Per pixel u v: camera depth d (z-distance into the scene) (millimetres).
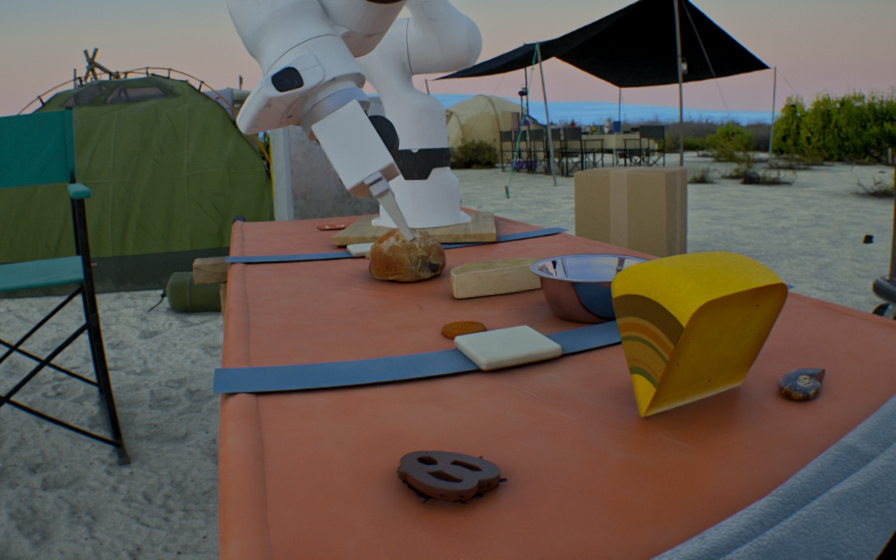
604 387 388
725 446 282
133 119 3262
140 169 3114
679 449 289
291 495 268
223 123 3322
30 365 1801
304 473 291
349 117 531
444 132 1083
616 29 10707
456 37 1021
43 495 1013
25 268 1323
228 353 482
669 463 277
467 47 1026
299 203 1877
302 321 578
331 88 540
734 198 5833
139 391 1648
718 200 5731
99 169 3058
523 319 566
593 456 296
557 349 447
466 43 1024
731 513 219
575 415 350
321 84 528
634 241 2848
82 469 1154
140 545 900
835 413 281
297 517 248
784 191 6278
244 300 652
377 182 529
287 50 534
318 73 525
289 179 1860
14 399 1497
